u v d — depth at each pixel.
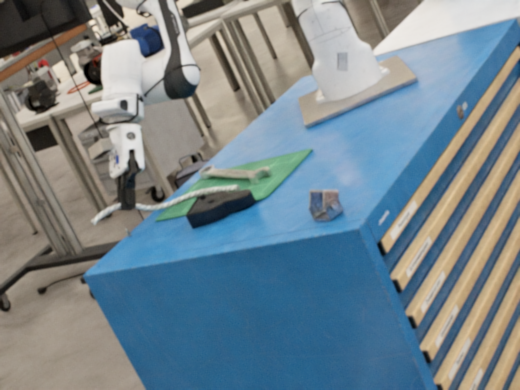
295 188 1.905
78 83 6.722
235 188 2.035
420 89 2.143
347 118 2.184
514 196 2.133
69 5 4.740
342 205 1.713
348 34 2.276
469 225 1.924
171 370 1.993
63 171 8.131
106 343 4.363
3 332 5.099
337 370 1.766
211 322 1.866
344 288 1.665
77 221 6.484
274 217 1.809
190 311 1.879
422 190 1.791
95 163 6.105
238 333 1.844
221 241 1.815
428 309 1.778
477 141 2.076
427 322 1.768
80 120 10.057
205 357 1.923
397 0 8.618
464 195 1.977
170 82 2.127
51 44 7.064
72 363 4.318
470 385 1.820
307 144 2.136
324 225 1.666
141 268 1.889
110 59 2.109
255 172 2.047
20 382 4.370
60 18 4.739
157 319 1.938
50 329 4.836
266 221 1.808
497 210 2.095
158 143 6.004
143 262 1.898
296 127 2.298
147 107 5.981
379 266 1.622
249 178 2.036
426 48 2.445
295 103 2.507
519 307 2.110
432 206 1.857
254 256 1.731
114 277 1.941
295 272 1.702
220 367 1.915
